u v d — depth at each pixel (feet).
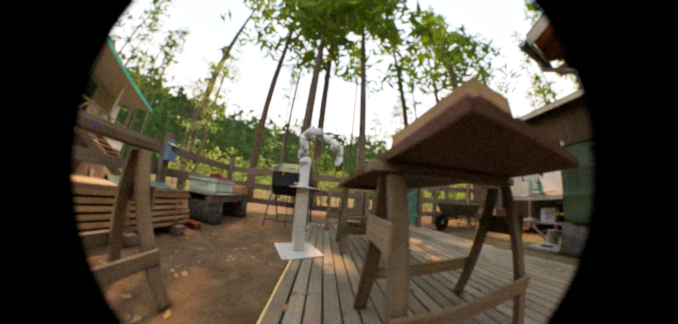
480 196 13.647
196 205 5.411
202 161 7.094
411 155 1.339
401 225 1.367
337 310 1.978
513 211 1.517
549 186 5.534
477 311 0.955
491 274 2.509
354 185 5.652
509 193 1.639
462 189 10.887
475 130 0.690
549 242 3.089
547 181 5.718
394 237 1.316
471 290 2.120
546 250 2.606
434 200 10.568
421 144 1.042
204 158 7.236
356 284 2.832
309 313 1.851
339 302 2.266
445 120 0.727
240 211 7.831
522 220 1.405
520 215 8.170
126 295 0.816
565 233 2.061
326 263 3.819
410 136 1.127
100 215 1.287
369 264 1.936
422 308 1.909
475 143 0.850
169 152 4.371
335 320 1.743
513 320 0.903
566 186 2.286
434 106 1.491
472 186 14.968
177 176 5.408
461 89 1.093
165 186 3.727
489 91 0.963
